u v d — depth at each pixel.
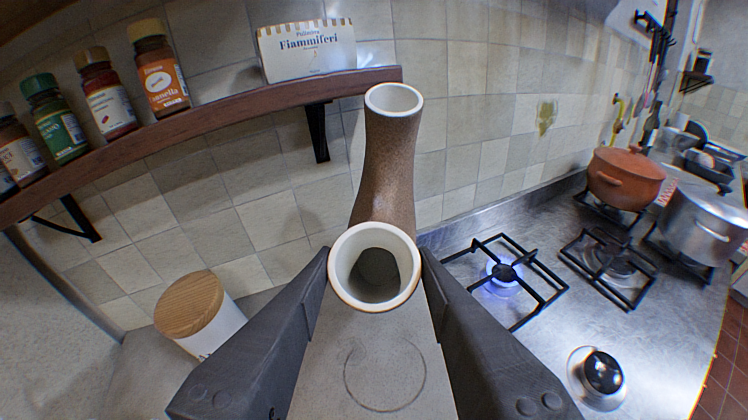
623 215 0.539
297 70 0.225
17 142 0.123
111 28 0.158
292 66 0.220
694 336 0.224
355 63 0.245
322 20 0.204
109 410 0.241
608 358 0.252
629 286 0.356
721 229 0.239
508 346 0.054
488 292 0.437
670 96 0.858
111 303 0.335
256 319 0.069
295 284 0.092
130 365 0.317
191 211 0.324
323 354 0.341
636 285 0.354
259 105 0.198
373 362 0.323
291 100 0.207
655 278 0.314
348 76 0.212
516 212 0.612
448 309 0.078
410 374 0.300
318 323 0.389
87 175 0.156
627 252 0.404
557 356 0.302
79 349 0.258
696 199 0.290
